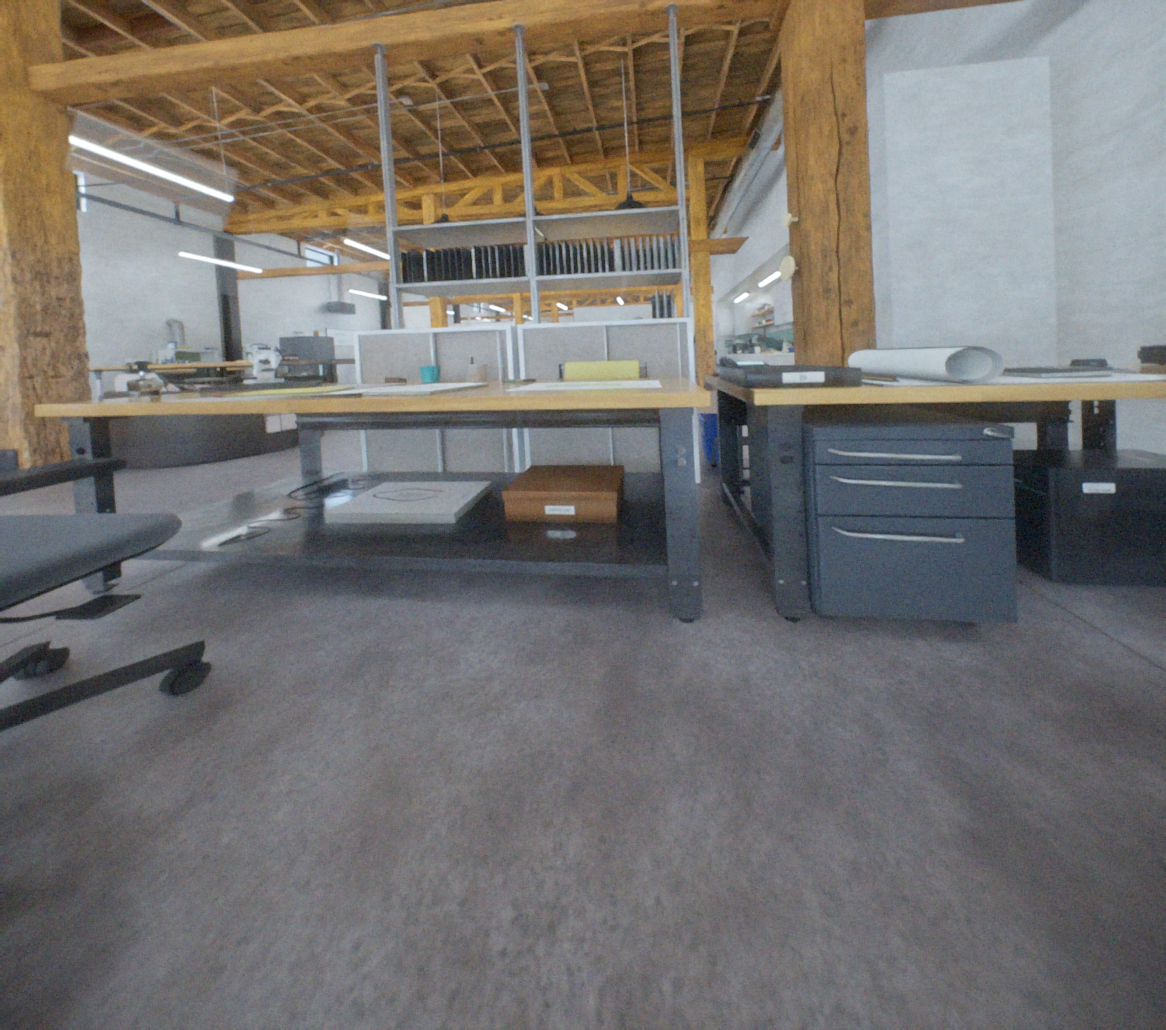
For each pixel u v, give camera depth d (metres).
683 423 0.832
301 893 0.429
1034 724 0.595
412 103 4.667
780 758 0.557
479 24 1.993
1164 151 1.635
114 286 5.748
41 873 0.453
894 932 0.387
